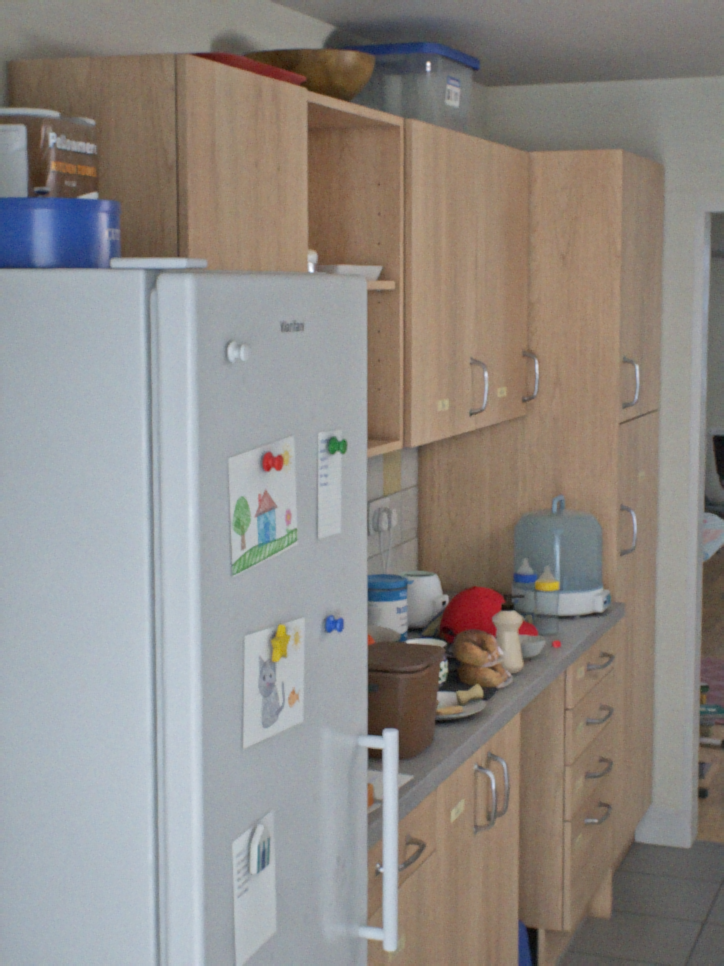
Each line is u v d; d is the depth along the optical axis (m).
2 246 2.067
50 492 2.036
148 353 1.980
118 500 2.005
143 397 1.979
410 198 3.651
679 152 5.099
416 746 3.092
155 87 2.627
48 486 2.036
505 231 4.362
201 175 2.671
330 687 2.409
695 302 5.132
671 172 5.114
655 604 5.278
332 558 2.396
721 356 12.683
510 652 3.733
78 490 2.022
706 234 5.142
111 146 2.665
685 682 5.272
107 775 2.052
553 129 5.225
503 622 3.724
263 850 2.166
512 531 4.696
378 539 4.474
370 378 3.707
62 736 2.068
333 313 2.362
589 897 4.450
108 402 1.995
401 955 2.971
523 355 4.572
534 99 5.235
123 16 3.069
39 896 2.106
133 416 1.985
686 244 5.122
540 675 3.743
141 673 2.020
